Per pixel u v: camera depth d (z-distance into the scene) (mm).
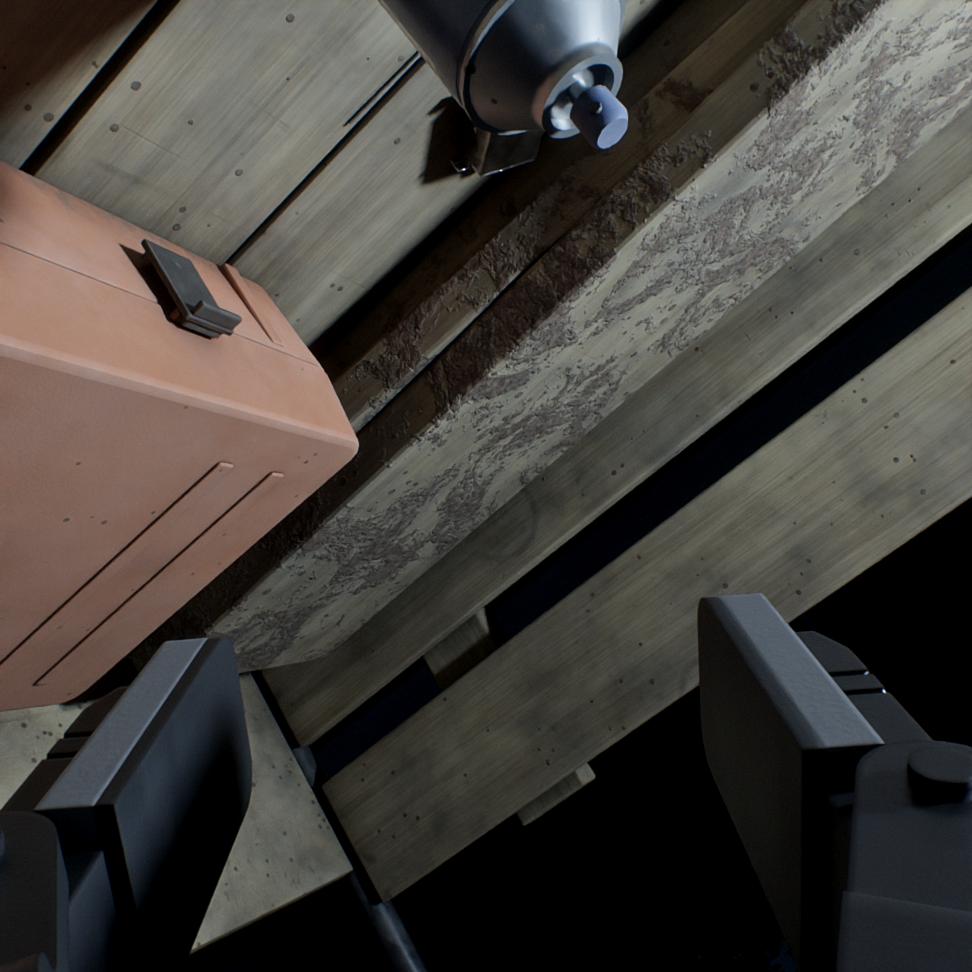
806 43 555
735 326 857
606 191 616
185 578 593
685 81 602
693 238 647
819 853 79
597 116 311
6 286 368
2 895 65
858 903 50
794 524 821
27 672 578
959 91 691
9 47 401
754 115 567
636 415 889
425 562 905
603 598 889
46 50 411
